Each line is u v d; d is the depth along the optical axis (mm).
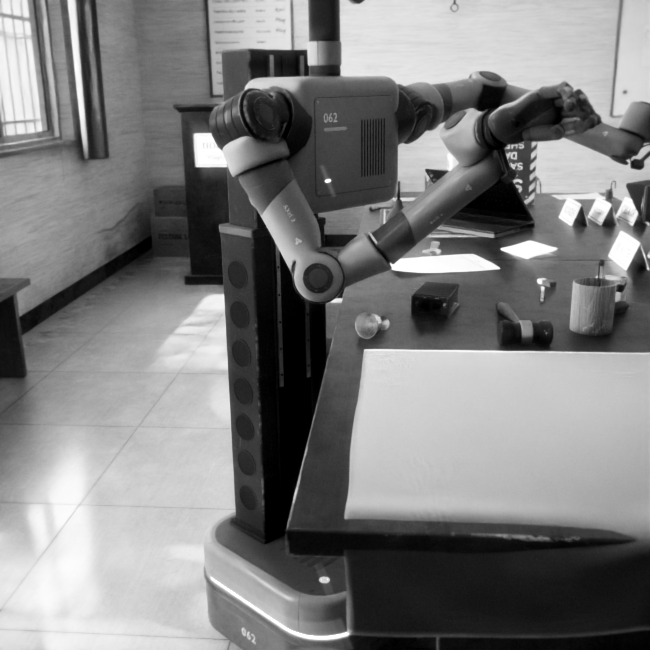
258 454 1768
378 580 931
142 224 6302
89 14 4718
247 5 5979
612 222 2896
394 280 2093
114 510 2467
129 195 5985
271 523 1826
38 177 4448
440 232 2754
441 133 1327
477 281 2067
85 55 4774
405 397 1306
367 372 1423
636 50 5821
